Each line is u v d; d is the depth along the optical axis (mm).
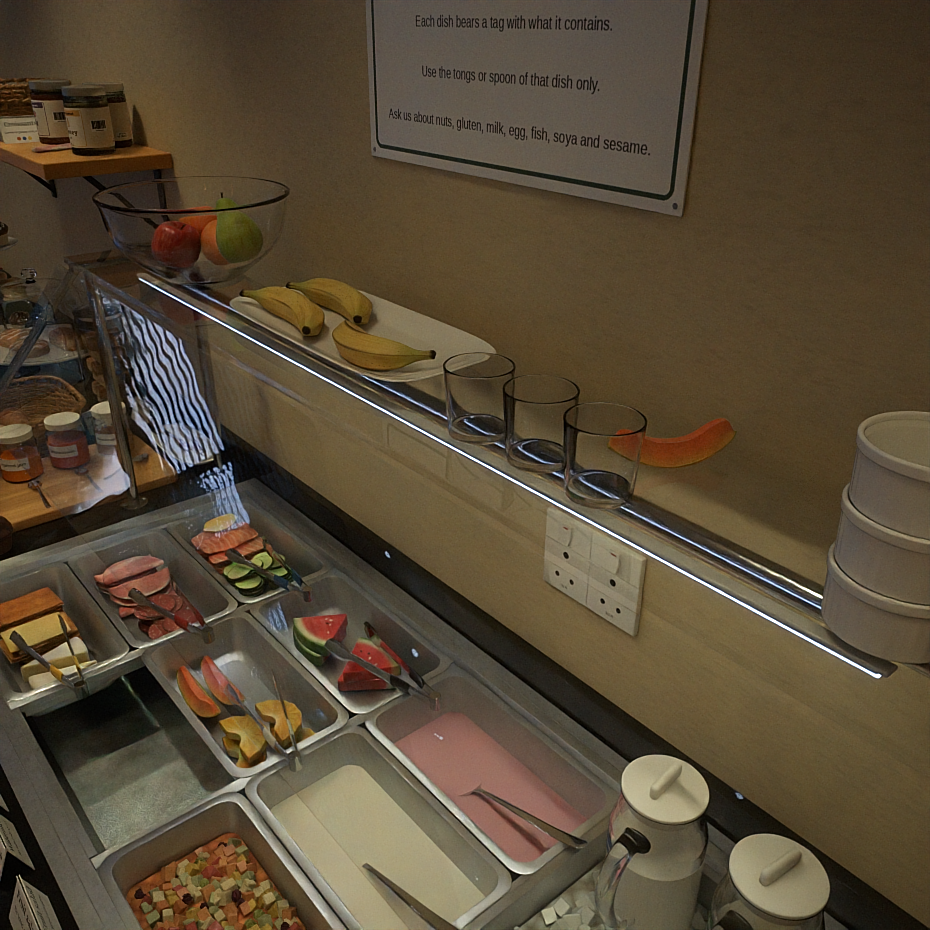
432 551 1369
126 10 1655
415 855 1047
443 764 1188
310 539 1564
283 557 1580
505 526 1200
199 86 1517
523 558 1190
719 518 907
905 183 670
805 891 762
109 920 903
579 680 1165
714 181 797
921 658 539
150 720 1411
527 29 908
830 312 747
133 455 1815
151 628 1403
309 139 1297
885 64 657
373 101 1144
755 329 809
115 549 1565
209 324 1786
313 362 1043
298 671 1266
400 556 1430
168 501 1685
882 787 848
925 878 840
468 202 1065
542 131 933
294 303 1087
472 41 974
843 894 898
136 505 1660
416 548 1404
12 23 2192
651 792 846
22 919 878
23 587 1478
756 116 747
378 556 1468
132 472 1637
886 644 540
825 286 744
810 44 695
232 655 1390
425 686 1226
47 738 1374
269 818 1034
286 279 1478
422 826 1076
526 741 1172
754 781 977
